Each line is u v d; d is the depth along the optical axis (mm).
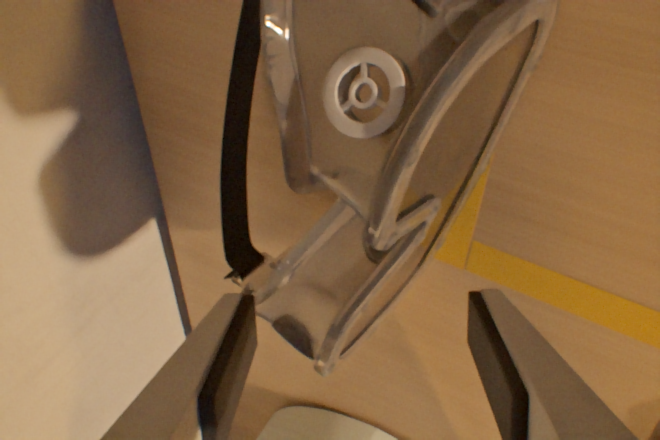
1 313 318
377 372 381
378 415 413
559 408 72
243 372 98
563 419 70
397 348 355
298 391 447
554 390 76
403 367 364
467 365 334
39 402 368
